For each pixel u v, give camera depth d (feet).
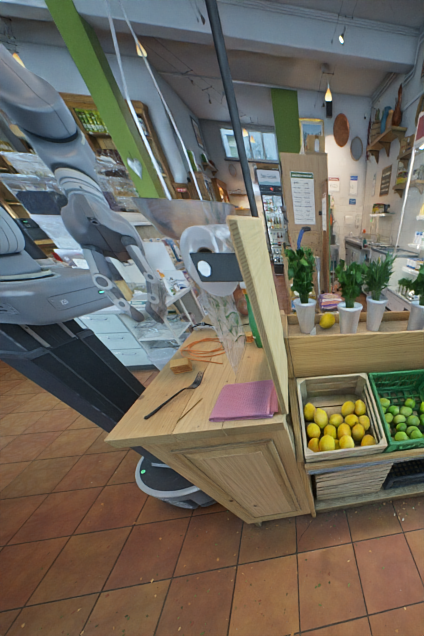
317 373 2.392
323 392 2.530
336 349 2.190
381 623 2.830
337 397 2.617
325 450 1.993
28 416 5.512
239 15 8.178
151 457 3.320
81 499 3.952
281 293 15.362
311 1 7.983
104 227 1.177
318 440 2.150
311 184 8.019
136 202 1.605
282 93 13.324
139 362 6.923
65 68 11.046
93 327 5.914
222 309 2.844
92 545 3.410
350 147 15.434
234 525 3.687
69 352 2.109
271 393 1.659
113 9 7.729
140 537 3.512
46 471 4.359
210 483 2.092
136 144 9.979
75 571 3.157
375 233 15.803
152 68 11.709
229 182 20.842
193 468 1.827
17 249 1.532
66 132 1.054
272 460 1.978
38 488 4.087
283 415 1.551
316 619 2.844
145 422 1.452
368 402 2.340
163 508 3.869
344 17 8.492
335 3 8.026
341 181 16.684
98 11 7.712
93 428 5.264
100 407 2.417
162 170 13.663
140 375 7.053
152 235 7.905
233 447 1.691
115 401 2.566
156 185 11.166
